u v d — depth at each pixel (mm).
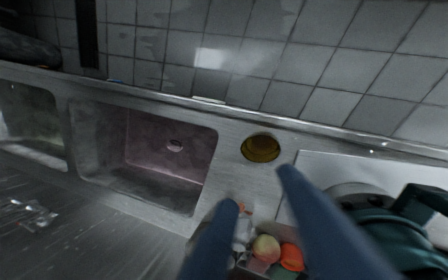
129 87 389
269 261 400
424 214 235
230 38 1034
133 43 1234
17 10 1432
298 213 53
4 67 496
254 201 432
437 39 781
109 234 533
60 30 1380
